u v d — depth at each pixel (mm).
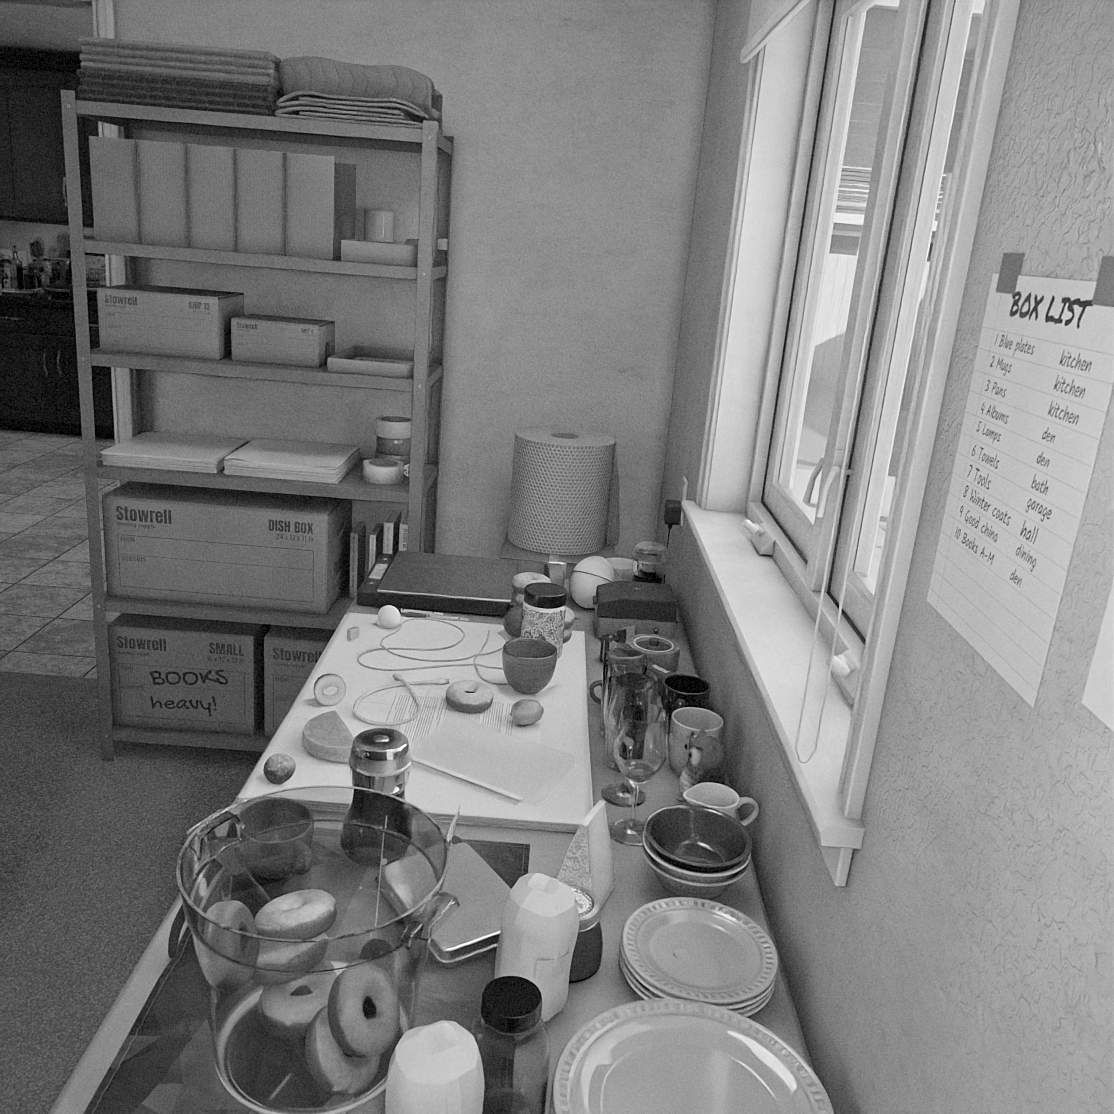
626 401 3027
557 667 1999
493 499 3124
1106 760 601
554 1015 1127
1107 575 616
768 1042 1038
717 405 2136
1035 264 743
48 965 2164
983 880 747
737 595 1670
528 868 1384
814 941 1154
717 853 1377
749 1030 1052
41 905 2345
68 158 2468
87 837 2608
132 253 2536
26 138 6615
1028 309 746
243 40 2747
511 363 2998
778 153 1981
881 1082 916
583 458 2716
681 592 2477
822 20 1886
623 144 2812
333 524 2842
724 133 2375
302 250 2578
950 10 1307
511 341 2979
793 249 2010
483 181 2847
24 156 6648
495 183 2848
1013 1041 684
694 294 2687
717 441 2154
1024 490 730
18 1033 1983
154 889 2432
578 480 2732
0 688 3343
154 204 2547
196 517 2778
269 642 2891
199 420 3064
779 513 1999
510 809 1493
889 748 964
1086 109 687
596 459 2738
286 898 1091
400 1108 837
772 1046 1034
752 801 1467
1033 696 692
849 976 1025
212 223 2560
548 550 2786
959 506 843
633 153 2819
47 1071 1902
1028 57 783
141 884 2446
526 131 2806
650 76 2759
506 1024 914
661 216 2868
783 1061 1018
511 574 2429
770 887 1374
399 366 2637
